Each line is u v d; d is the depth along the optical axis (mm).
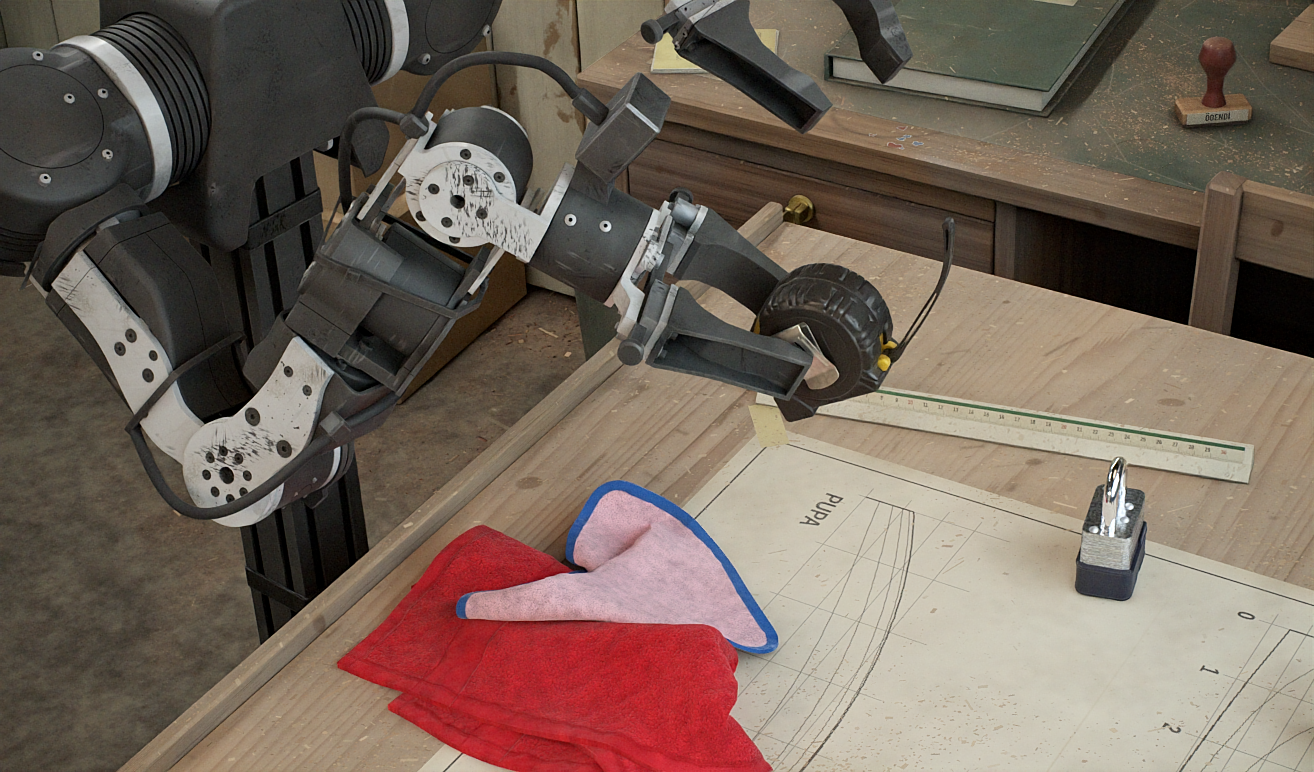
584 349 3130
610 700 1343
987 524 1498
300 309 1287
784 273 1315
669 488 1545
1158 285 2628
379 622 1447
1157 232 2119
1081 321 1686
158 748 1341
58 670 2867
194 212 1450
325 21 1462
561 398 1613
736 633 1418
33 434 3285
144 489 3166
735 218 2396
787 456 1568
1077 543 1477
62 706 2813
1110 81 2319
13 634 2928
